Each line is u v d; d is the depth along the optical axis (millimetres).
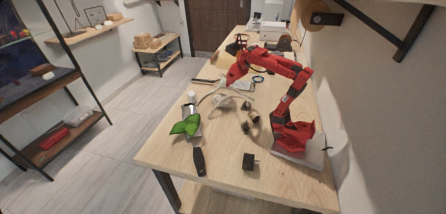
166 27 3088
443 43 227
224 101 699
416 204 233
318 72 802
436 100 228
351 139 428
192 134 586
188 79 2676
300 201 435
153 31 2917
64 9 1627
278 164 518
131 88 2515
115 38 2224
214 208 820
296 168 506
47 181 1426
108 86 2237
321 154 522
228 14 2686
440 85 225
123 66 2423
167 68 2981
